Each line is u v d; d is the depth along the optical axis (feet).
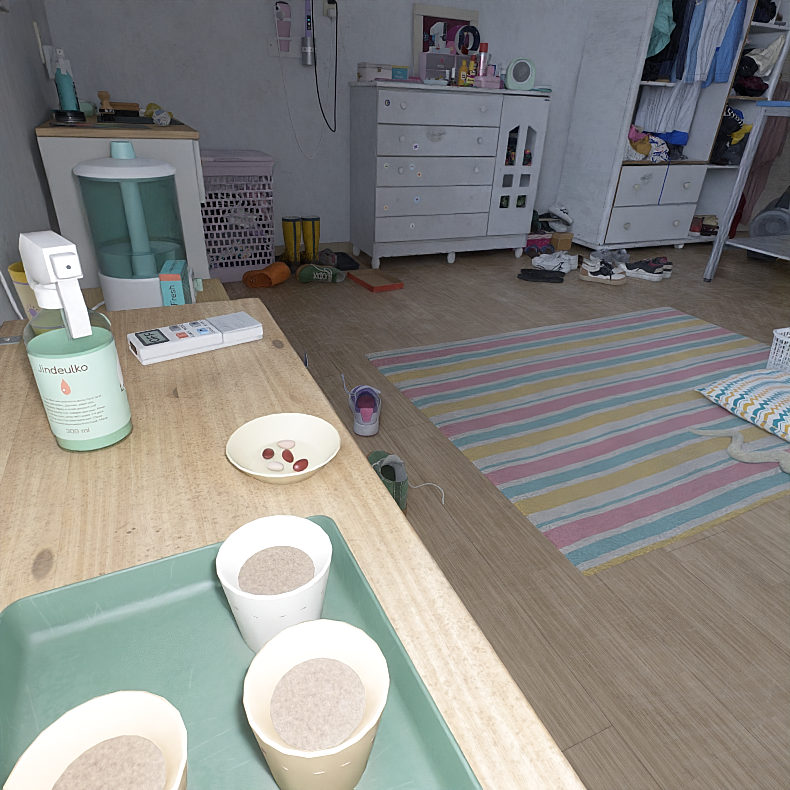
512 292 9.013
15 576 1.147
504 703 0.951
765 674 3.051
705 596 3.522
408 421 5.266
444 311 8.057
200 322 2.254
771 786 2.545
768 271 10.960
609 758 2.620
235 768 0.830
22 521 1.291
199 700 0.919
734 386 5.560
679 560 3.794
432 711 0.832
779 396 5.305
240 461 1.468
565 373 6.330
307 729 0.745
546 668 3.021
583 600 3.449
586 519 4.099
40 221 4.223
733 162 11.746
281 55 8.755
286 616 0.918
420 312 7.974
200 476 1.469
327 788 0.745
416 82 8.594
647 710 2.837
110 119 5.219
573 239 11.800
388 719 0.905
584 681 2.964
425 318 7.765
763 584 3.635
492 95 9.213
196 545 1.247
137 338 2.083
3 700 0.856
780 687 2.986
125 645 1.003
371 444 4.889
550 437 5.081
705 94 11.266
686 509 4.258
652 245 11.801
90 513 1.324
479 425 5.221
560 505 4.235
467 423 5.243
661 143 10.798
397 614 1.104
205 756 0.843
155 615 1.062
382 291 8.735
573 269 10.407
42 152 4.377
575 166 11.496
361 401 5.443
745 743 2.712
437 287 9.074
